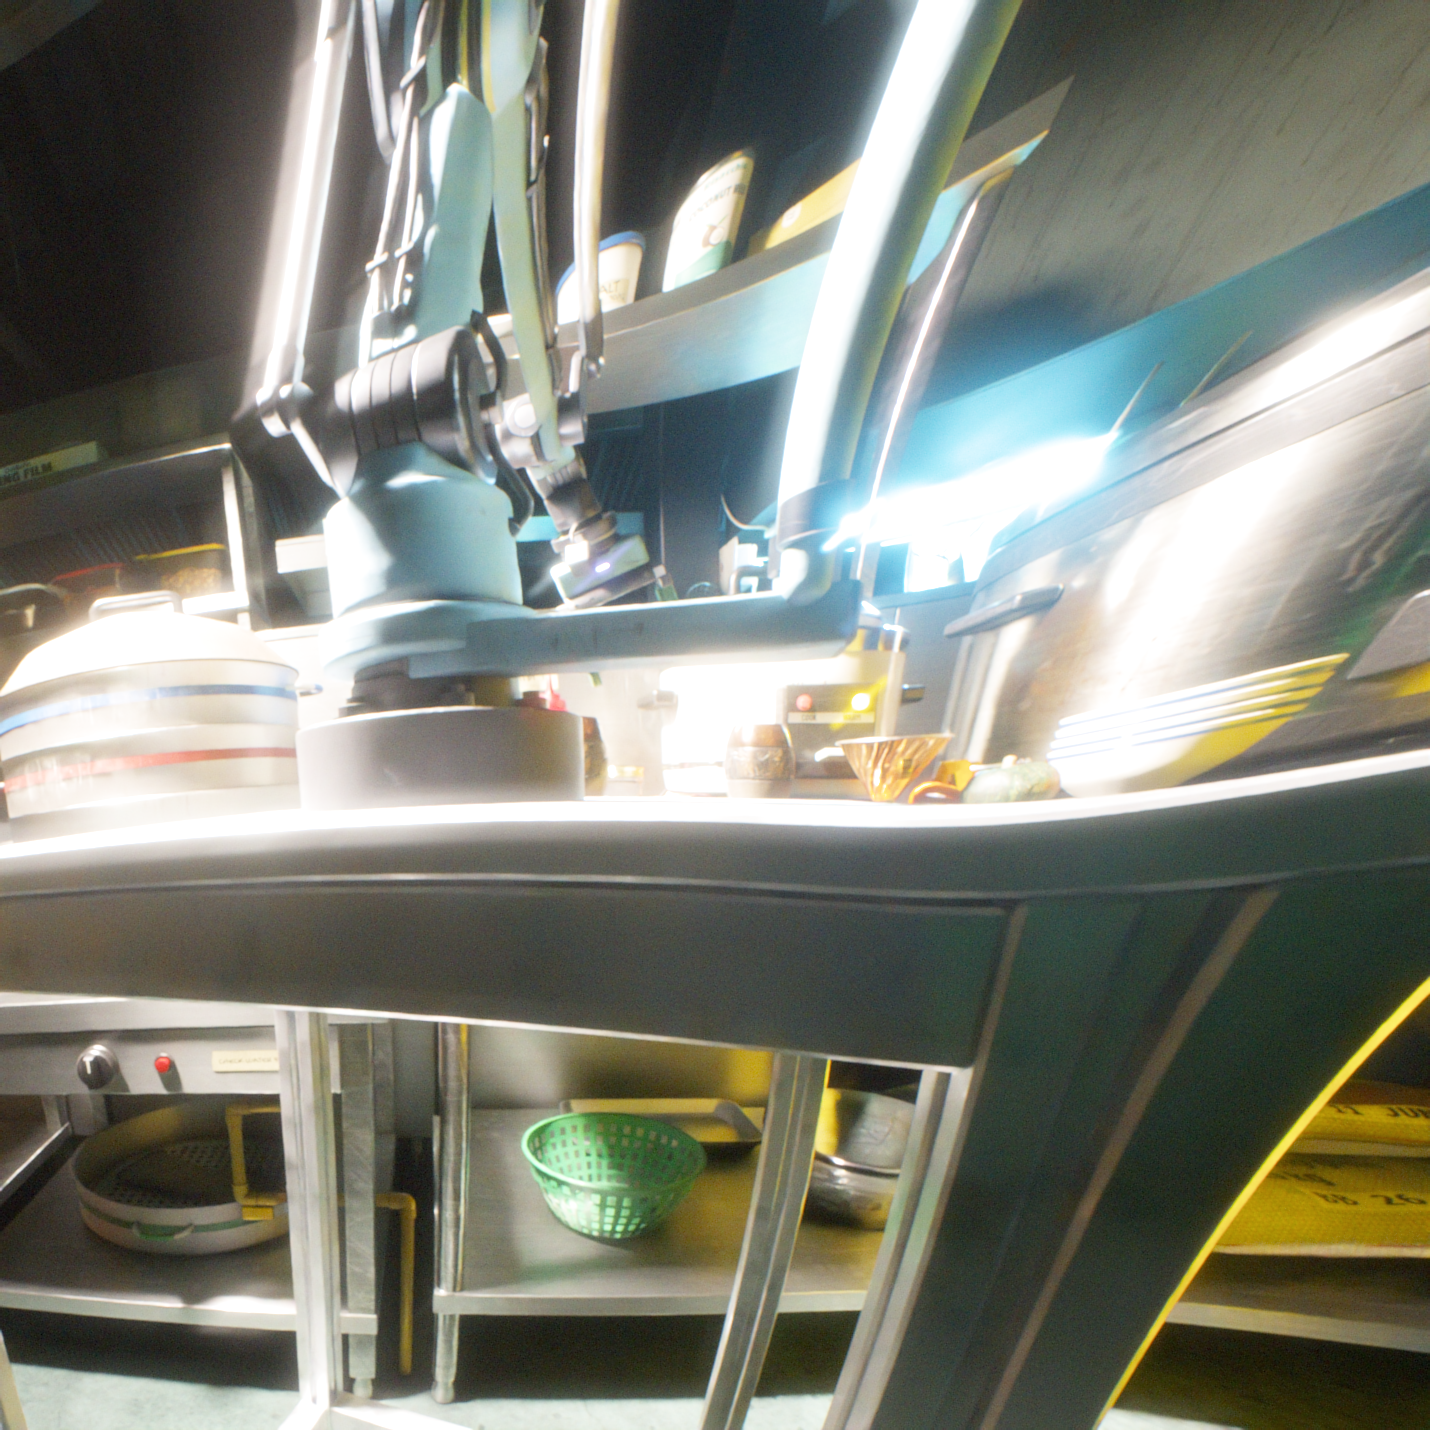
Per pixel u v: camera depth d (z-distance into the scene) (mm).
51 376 2406
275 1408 1129
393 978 211
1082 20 925
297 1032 772
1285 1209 784
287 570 1411
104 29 2152
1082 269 967
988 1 197
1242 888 110
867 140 1099
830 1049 151
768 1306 584
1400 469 638
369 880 222
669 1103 1438
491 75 347
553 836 172
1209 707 592
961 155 793
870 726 780
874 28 2607
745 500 1369
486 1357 1172
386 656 353
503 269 420
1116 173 946
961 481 1154
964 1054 135
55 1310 1196
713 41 1272
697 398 1365
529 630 316
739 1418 627
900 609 1080
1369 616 652
